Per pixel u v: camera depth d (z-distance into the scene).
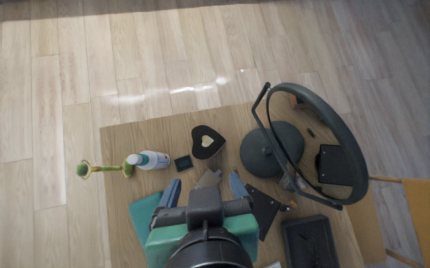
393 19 1.608
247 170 0.416
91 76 1.163
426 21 1.656
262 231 0.350
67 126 1.081
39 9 1.216
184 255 0.075
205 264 0.070
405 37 1.580
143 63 1.226
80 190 1.018
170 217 0.112
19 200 0.972
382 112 1.383
